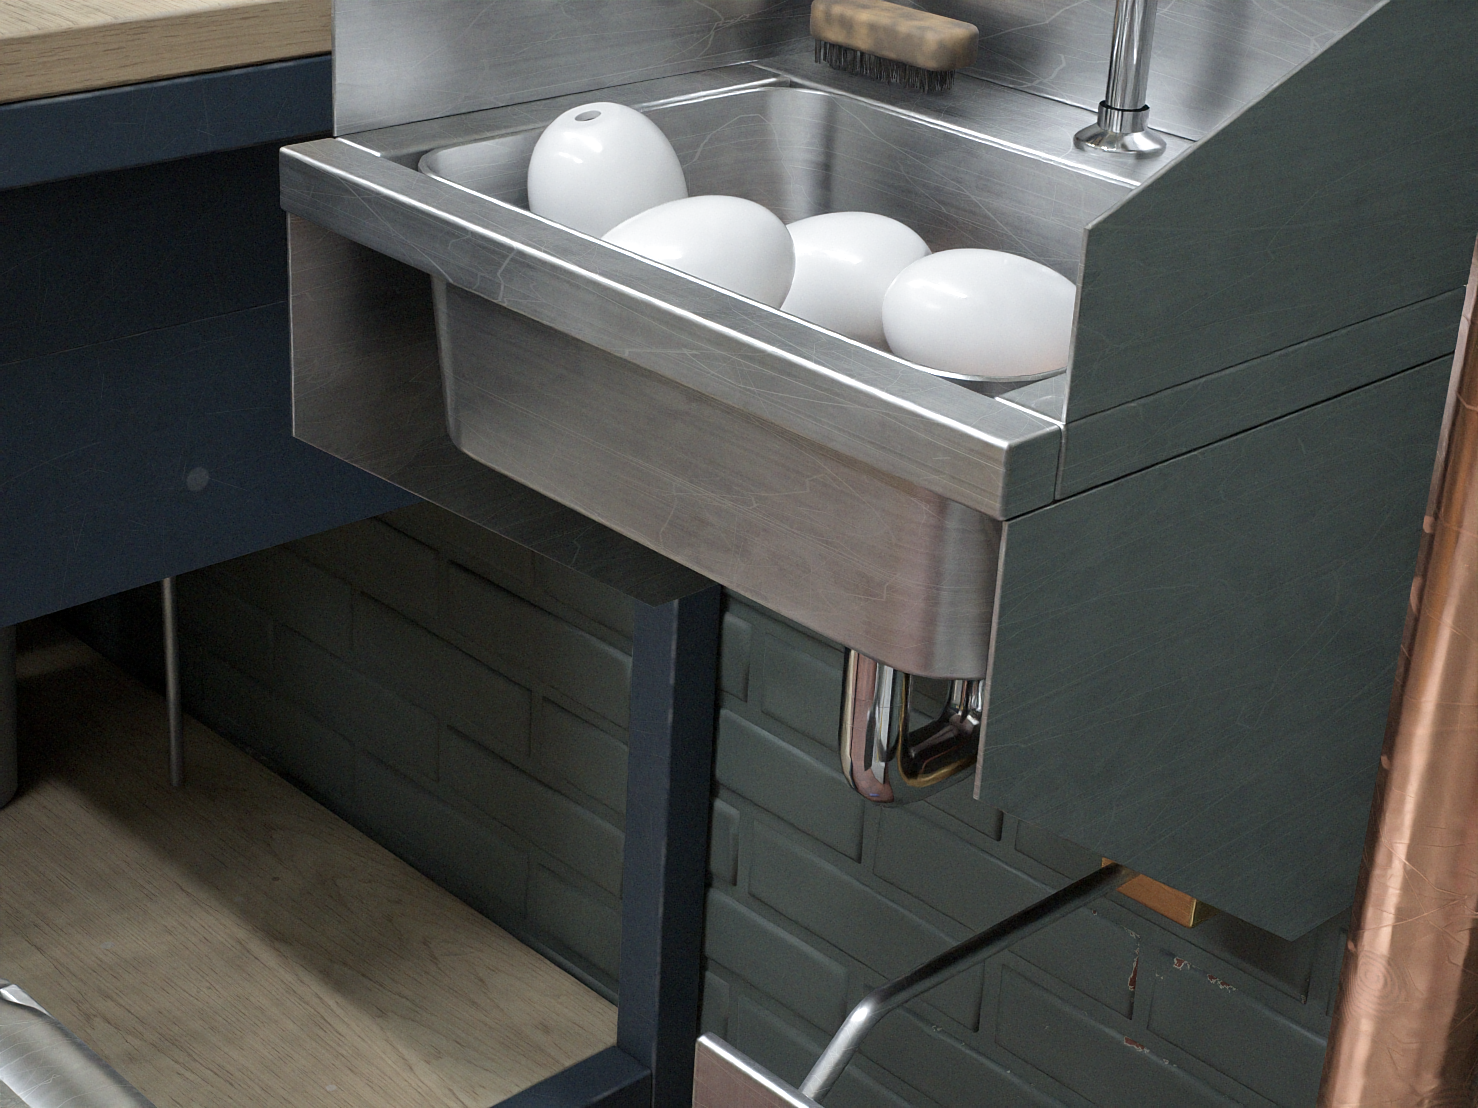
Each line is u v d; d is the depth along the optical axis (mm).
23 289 1221
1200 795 1028
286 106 1238
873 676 1195
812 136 1276
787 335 937
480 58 1186
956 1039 1555
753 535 1019
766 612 1578
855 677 1200
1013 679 903
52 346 1243
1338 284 966
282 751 2062
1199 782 1024
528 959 1827
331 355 1185
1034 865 1468
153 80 1184
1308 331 962
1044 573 893
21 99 1137
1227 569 981
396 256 1081
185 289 1287
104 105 1167
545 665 1761
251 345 1328
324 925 1853
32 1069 444
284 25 1221
